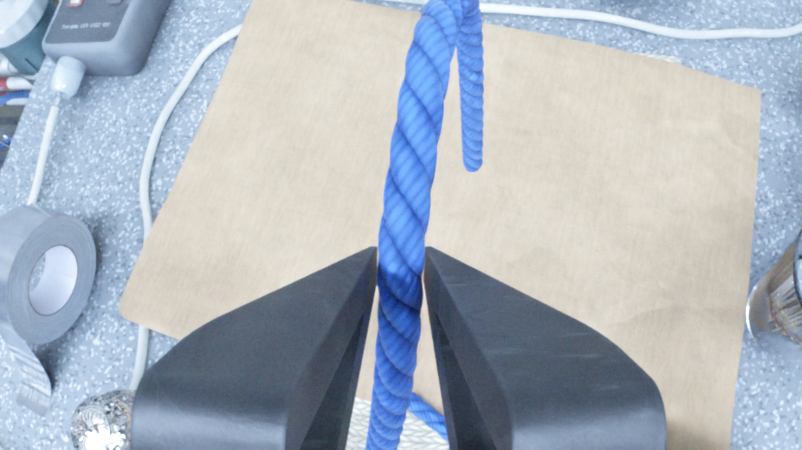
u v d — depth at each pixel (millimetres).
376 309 381
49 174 450
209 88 459
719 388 339
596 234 383
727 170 390
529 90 423
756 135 398
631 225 382
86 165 448
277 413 70
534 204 394
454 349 107
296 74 447
